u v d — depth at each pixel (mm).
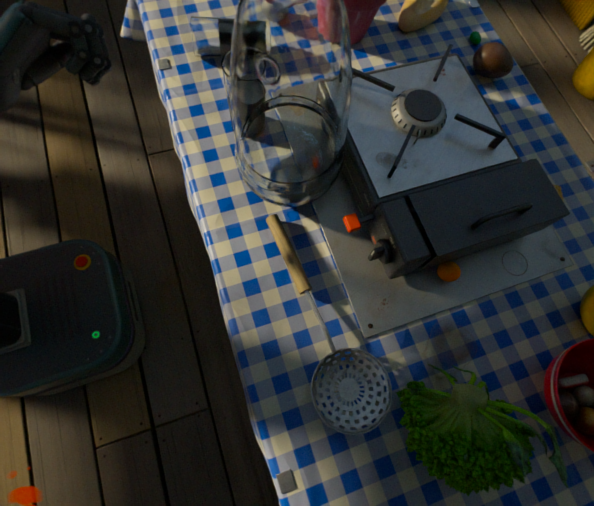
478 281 597
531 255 619
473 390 450
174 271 1328
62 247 1078
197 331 1265
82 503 1082
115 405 1175
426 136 586
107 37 1651
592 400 523
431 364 552
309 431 510
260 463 1151
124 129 1503
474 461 410
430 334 567
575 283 612
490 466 393
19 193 1381
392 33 765
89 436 1139
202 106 672
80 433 1140
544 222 532
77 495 1088
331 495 487
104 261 1075
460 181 541
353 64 731
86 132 1486
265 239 598
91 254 1078
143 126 1514
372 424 506
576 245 636
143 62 1620
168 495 1116
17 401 1157
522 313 588
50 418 1147
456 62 642
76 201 1388
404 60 744
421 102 579
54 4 1689
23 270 1048
